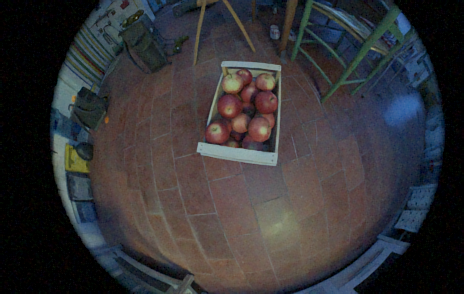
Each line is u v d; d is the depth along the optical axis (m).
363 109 0.575
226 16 0.951
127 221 0.416
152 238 0.401
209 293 0.255
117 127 0.626
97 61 0.645
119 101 0.706
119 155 0.559
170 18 1.220
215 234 0.435
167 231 0.429
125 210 0.443
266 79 0.433
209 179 0.513
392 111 0.561
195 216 0.463
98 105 0.542
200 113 0.603
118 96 0.730
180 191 0.498
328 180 0.482
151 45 0.504
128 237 0.365
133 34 0.342
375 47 0.190
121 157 0.554
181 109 0.617
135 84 0.734
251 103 0.514
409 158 0.406
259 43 0.748
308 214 0.444
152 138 0.580
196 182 0.510
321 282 0.215
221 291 0.276
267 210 0.465
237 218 0.459
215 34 0.820
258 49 0.725
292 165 0.515
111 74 0.940
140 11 0.302
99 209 0.390
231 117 0.381
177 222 0.450
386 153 0.476
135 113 0.641
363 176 0.463
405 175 0.374
